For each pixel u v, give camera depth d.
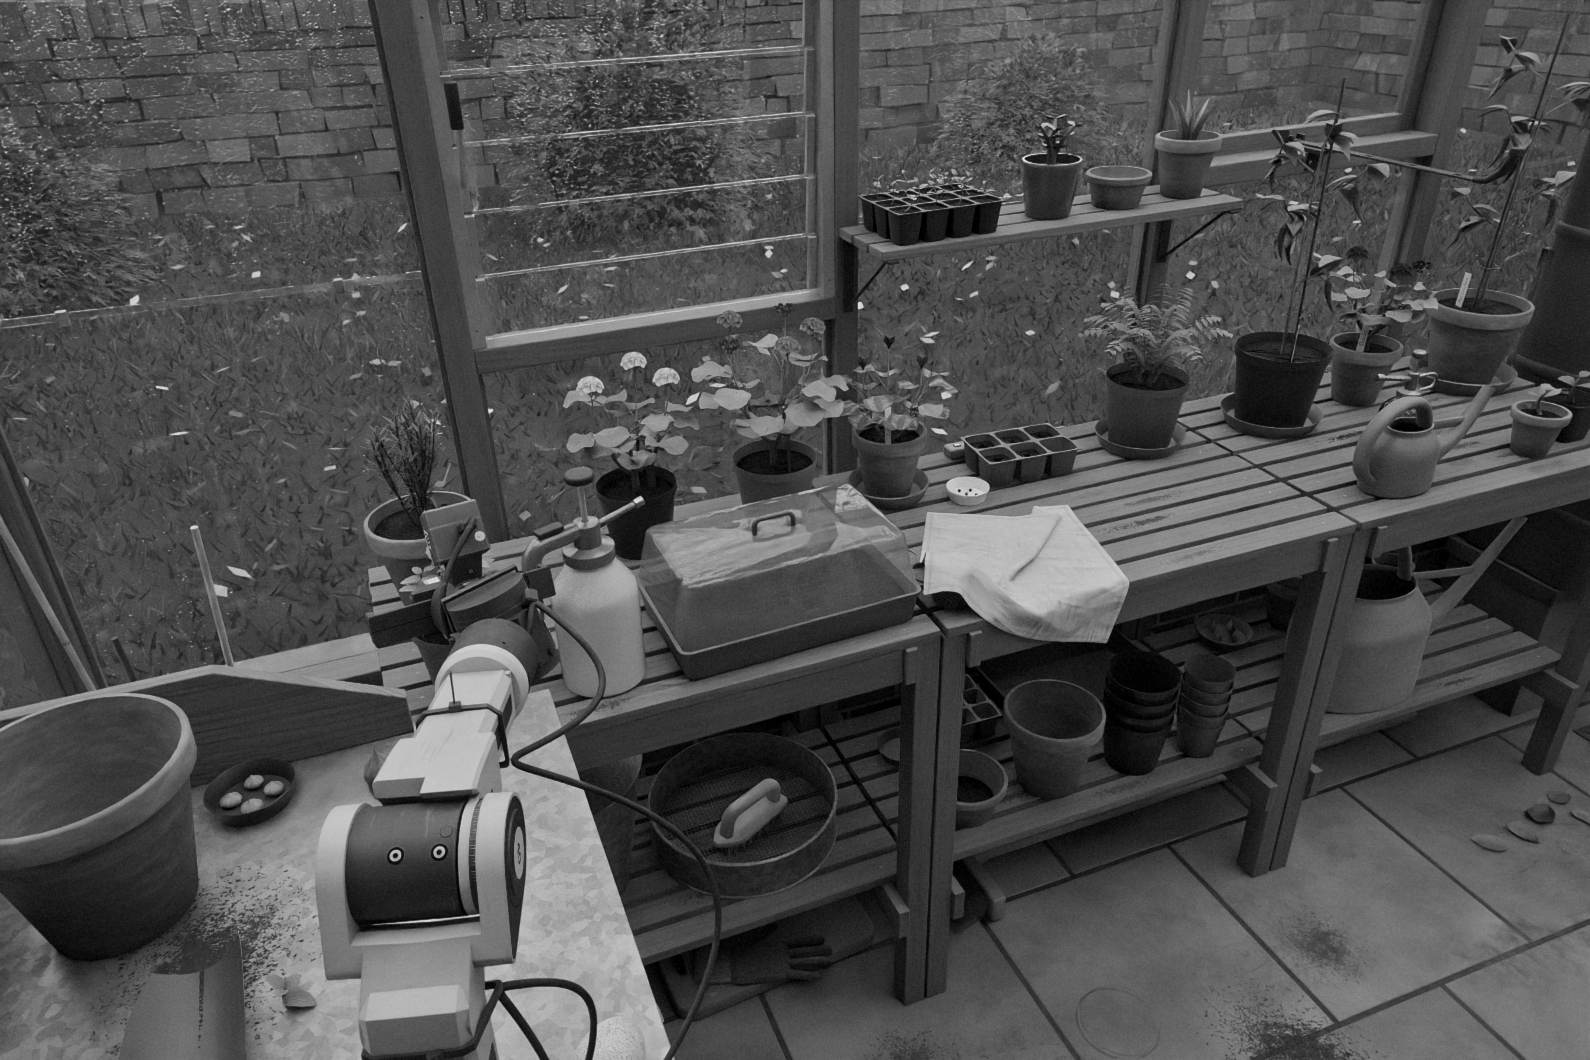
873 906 2.193
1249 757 2.143
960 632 1.627
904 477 1.922
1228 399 2.249
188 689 1.194
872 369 1.952
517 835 0.582
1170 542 1.811
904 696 1.694
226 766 1.250
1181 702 2.125
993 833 1.985
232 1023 0.963
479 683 0.698
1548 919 2.138
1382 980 2.025
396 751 0.615
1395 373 2.401
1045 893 2.211
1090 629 1.720
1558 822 2.353
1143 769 2.093
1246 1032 1.940
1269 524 1.862
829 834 1.931
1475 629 2.490
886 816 2.027
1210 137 1.976
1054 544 1.812
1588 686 2.707
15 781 1.062
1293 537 1.814
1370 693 2.221
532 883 1.110
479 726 0.642
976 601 1.629
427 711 0.659
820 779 2.070
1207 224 2.027
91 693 1.170
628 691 1.505
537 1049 0.622
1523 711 2.649
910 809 1.768
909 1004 2.000
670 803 2.071
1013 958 2.080
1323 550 1.851
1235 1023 1.955
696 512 1.941
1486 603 2.633
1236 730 2.211
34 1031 0.985
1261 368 2.088
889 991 2.024
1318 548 1.845
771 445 1.823
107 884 0.994
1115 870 2.259
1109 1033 1.942
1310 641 1.954
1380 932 2.116
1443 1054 1.900
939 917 1.916
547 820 1.185
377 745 1.299
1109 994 2.009
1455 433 1.955
